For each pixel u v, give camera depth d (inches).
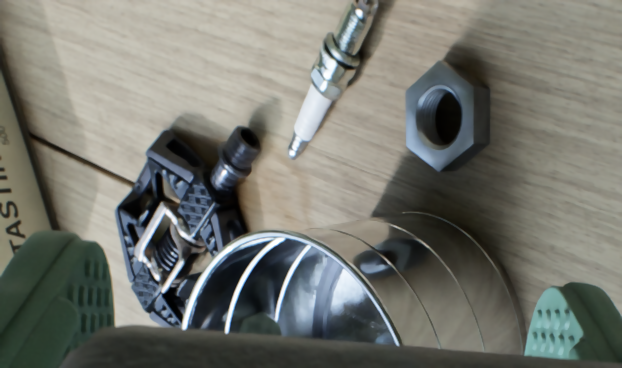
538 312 5.22
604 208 10.11
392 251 9.11
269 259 10.26
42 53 15.78
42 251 4.14
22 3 15.79
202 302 9.68
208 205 13.07
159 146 13.66
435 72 10.35
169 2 13.56
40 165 16.60
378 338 12.17
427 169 11.44
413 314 8.46
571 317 4.62
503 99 10.56
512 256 10.98
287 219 13.12
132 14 14.13
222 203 13.13
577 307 4.68
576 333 4.53
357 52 11.29
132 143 14.86
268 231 8.57
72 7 14.98
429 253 9.69
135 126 14.71
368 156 11.96
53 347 3.56
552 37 10.02
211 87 13.44
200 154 13.92
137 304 15.79
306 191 12.77
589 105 9.94
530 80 10.30
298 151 12.47
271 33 12.48
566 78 10.03
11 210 15.78
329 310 12.60
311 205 12.77
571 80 10.00
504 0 10.26
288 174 12.90
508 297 10.78
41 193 16.48
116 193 15.42
